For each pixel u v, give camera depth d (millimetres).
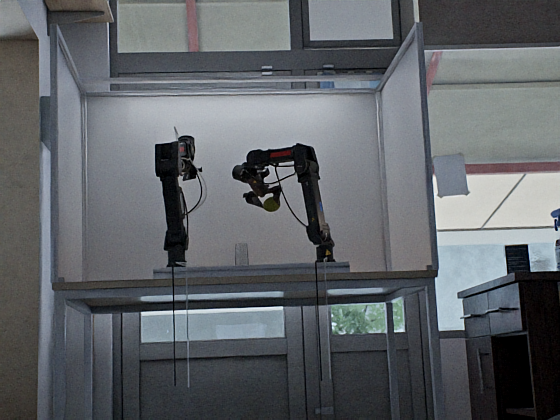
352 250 4094
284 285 3232
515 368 3533
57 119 3255
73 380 4069
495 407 3530
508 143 7152
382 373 4227
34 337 3758
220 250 4042
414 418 4187
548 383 3154
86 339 3885
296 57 4449
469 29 4488
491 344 3555
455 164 4434
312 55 4457
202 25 5660
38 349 3758
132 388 4129
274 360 4205
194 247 4034
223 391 4166
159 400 4141
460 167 4433
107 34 4355
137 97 4130
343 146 4175
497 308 3312
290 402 4163
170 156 3250
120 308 3919
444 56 6093
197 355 4173
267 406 4167
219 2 5412
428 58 6102
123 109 4115
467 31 4486
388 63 4475
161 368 4166
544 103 6678
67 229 3549
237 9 5546
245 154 4128
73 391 4061
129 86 4372
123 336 4167
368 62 4469
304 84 4429
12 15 3712
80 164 3991
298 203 4110
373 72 4464
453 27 4485
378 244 4109
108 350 4101
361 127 4198
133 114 4115
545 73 6343
